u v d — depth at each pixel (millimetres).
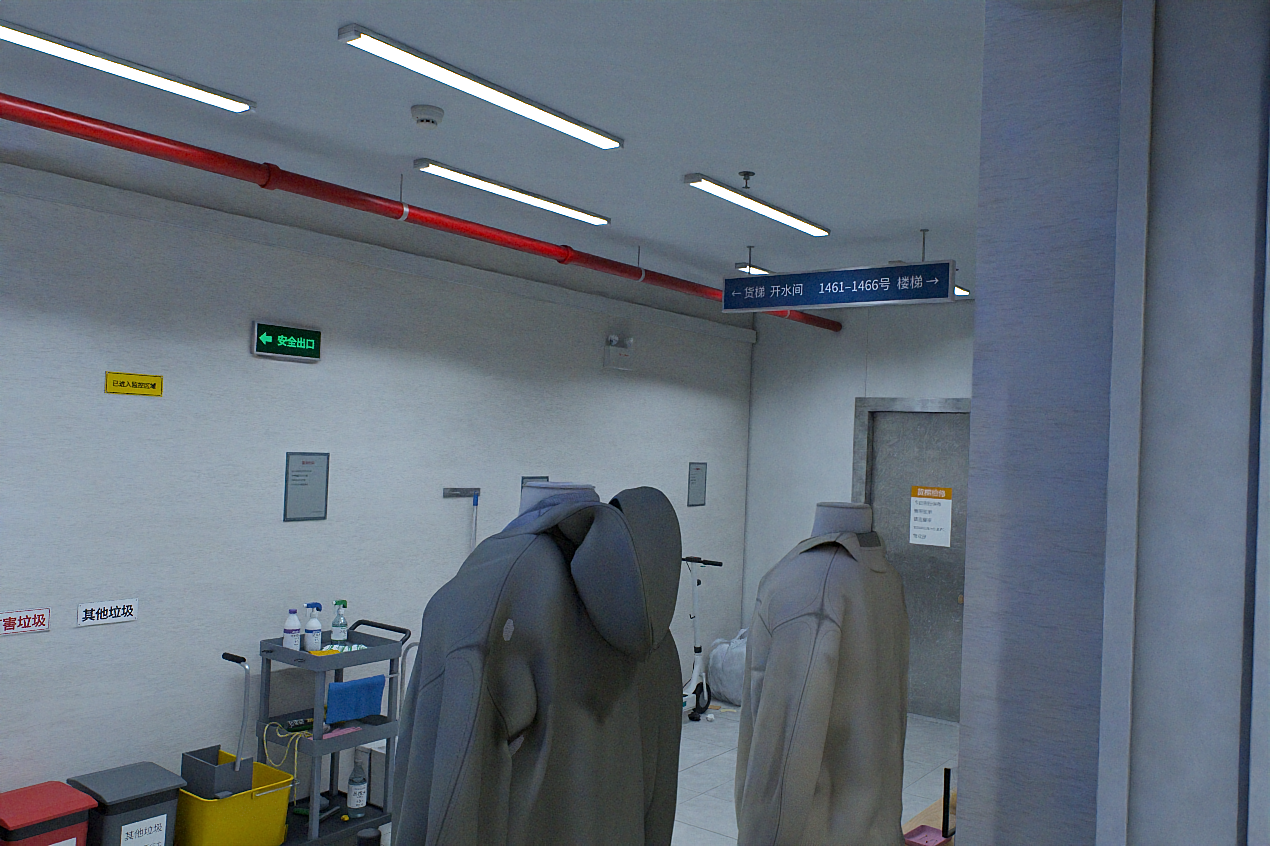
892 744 1839
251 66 3093
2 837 3507
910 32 2642
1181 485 1337
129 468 4152
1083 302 1572
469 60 2969
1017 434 1624
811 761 1620
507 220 5149
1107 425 1544
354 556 5067
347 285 4996
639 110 3354
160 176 4228
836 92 3108
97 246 4029
